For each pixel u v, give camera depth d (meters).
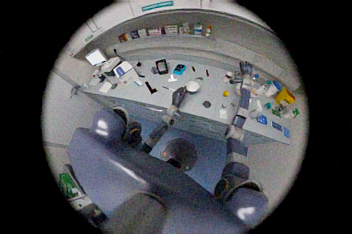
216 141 1.324
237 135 0.343
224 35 0.396
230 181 0.165
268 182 0.474
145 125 1.541
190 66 0.727
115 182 0.089
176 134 1.434
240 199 0.096
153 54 0.768
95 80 0.877
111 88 0.746
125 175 0.092
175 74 0.703
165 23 0.426
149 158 0.145
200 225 0.059
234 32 0.337
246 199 0.088
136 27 0.468
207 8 0.149
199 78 0.658
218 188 0.182
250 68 0.365
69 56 0.439
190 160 1.051
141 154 0.150
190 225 0.061
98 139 0.131
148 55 0.790
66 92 0.617
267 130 0.457
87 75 0.879
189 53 0.681
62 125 0.640
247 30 0.272
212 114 0.550
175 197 0.080
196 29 0.392
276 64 0.320
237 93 0.568
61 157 0.601
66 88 0.598
